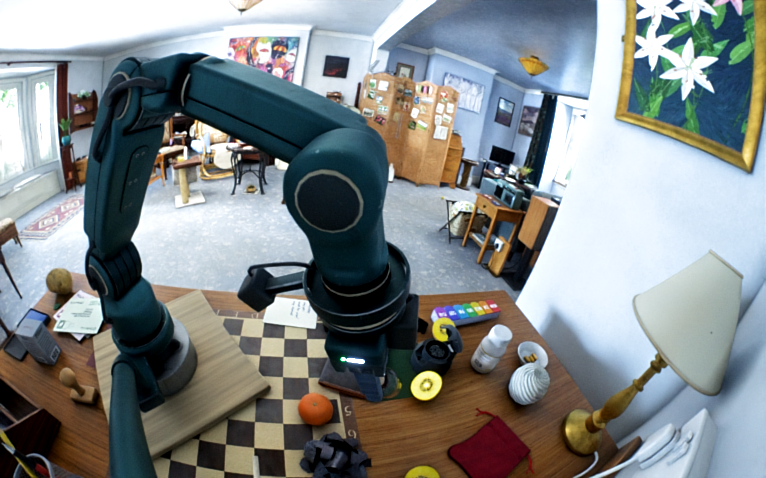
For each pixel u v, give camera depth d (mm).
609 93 453
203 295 473
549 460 262
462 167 5032
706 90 155
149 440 185
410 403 377
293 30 3132
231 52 3024
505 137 5186
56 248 1149
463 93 4206
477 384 421
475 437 317
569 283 663
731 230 160
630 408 347
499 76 4336
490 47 2844
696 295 133
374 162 108
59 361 185
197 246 1835
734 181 142
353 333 156
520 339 538
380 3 2158
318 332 486
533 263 2156
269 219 2467
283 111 126
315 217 113
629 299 441
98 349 253
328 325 163
